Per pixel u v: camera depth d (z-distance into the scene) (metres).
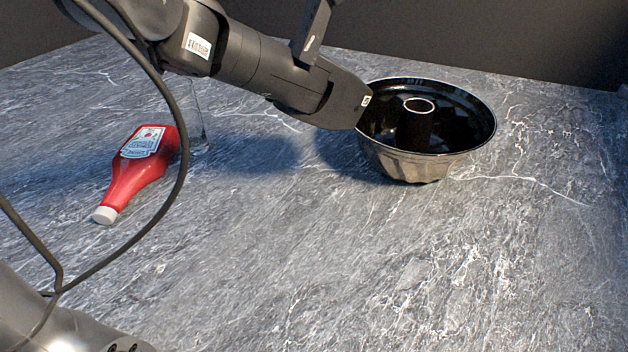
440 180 0.584
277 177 0.588
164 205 0.220
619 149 0.652
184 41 0.300
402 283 0.435
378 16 0.935
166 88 0.179
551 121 0.727
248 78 0.354
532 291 0.427
